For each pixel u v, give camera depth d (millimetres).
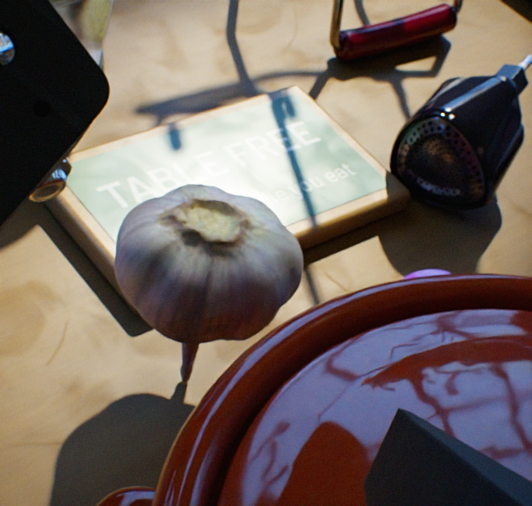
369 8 623
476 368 315
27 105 204
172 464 287
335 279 477
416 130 502
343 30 576
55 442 395
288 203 485
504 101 505
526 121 582
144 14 576
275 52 577
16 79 204
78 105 206
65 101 206
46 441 395
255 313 380
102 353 426
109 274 445
